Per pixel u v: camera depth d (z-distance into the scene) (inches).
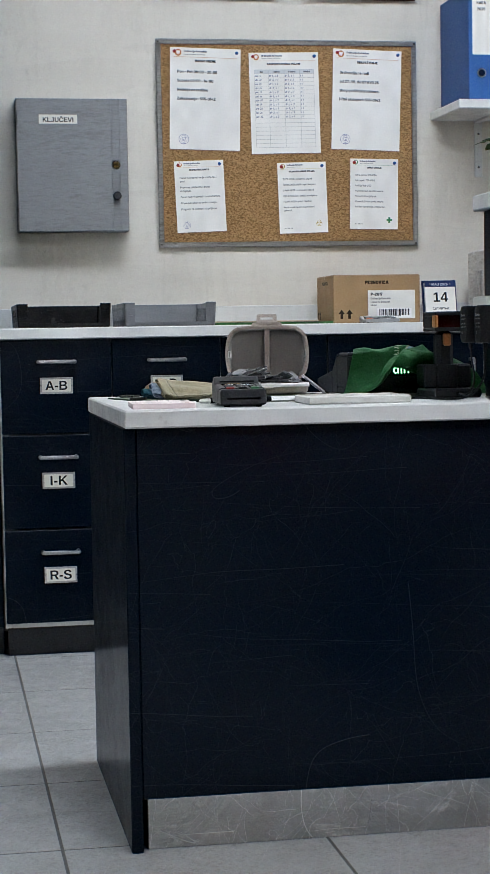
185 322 187.68
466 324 121.67
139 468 113.11
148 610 113.70
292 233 205.52
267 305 204.86
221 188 203.72
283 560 115.10
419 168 208.26
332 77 205.37
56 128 197.18
